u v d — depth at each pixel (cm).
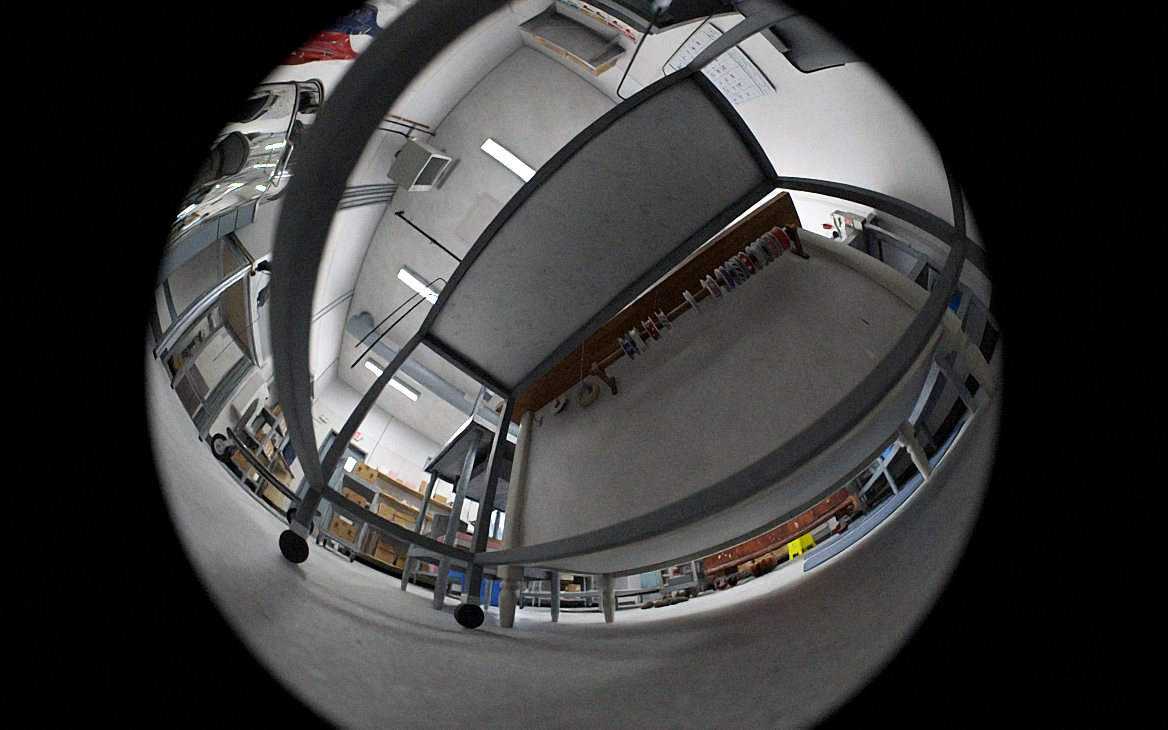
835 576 17.0
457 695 5.4
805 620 9.2
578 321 79.0
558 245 64.0
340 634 6.2
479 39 64.9
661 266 64.5
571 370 99.0
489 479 66.6
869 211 43.5
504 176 219.0
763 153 38.7
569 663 17.3
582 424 84.1
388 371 60.1
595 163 49.5
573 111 170.8
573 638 36.0
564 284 71.3
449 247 267.7
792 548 219.3
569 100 161.2
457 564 111.4
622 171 50.7
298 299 8.2
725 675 6.6
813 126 36.6
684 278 75.3
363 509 36.0
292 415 13.5
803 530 128.8
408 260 271.5
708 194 52.4
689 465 48.4
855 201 20.7
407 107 102.7
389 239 248.8
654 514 27.3
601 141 45.5
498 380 93.7
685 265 72.5
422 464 460.7
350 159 5.2
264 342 83.4
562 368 98.4
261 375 133.7
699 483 44.2
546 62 123.4
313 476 23.4
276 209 51.4
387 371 59.8
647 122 40.9
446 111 150.6
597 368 79.2
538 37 61.0
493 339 82.6
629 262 66.9
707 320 69.9
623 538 28.1
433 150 153.5
